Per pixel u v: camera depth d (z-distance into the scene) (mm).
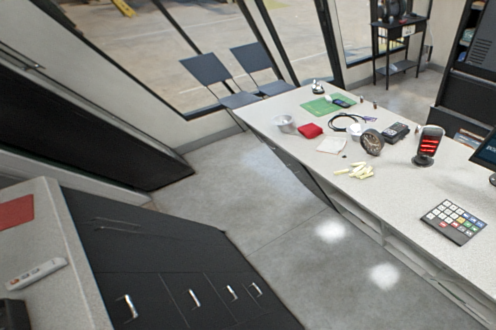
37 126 1094
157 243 851
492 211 560
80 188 1339
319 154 693
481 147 499
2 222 590
